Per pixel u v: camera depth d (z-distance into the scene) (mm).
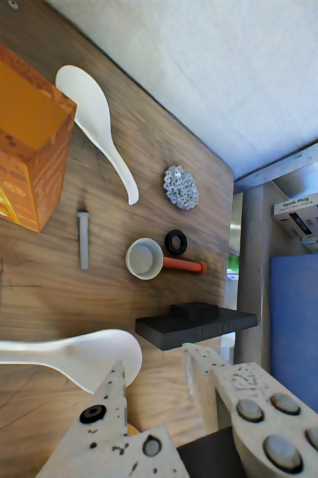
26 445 136
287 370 247
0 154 58
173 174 265
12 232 152
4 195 95
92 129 206
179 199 265
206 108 289
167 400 208
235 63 230
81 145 200
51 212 163
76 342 161
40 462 139
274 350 267
